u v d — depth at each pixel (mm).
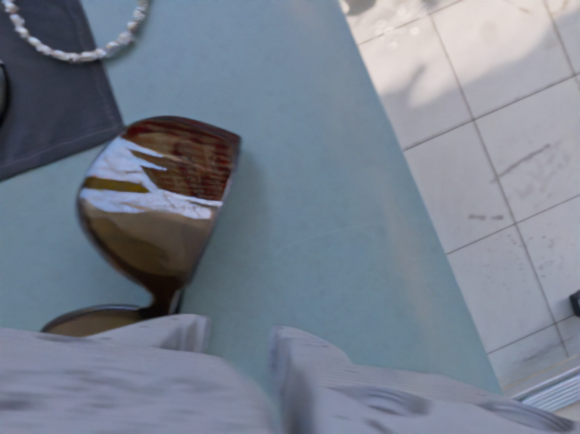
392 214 193
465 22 1023
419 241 194
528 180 1047
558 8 1025
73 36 185
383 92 1029
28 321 193
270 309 194
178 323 84
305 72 189
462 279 1057
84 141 188
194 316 93
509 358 1070
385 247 194
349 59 189
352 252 194
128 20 187
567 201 1051
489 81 1032
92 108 187
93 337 67
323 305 195
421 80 1029
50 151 187
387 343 196
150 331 75
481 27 1025
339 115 190
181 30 187
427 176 1042
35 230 191
